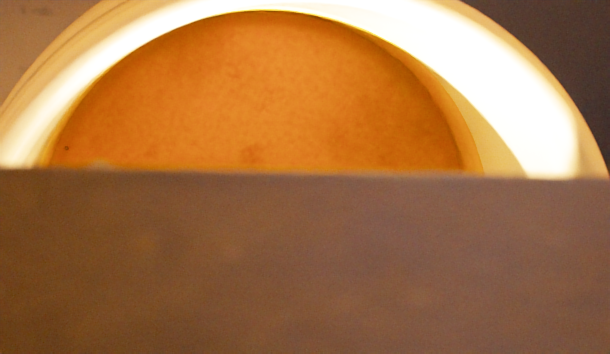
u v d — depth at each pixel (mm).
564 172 118
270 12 135
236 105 137
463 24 109
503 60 111
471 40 110
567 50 265
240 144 139
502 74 113
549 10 266
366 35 135
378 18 118
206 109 137
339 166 141
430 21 110
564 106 113
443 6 109
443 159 143
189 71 136
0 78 286
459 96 131
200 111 137
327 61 138
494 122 127
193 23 134
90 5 284
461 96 131
